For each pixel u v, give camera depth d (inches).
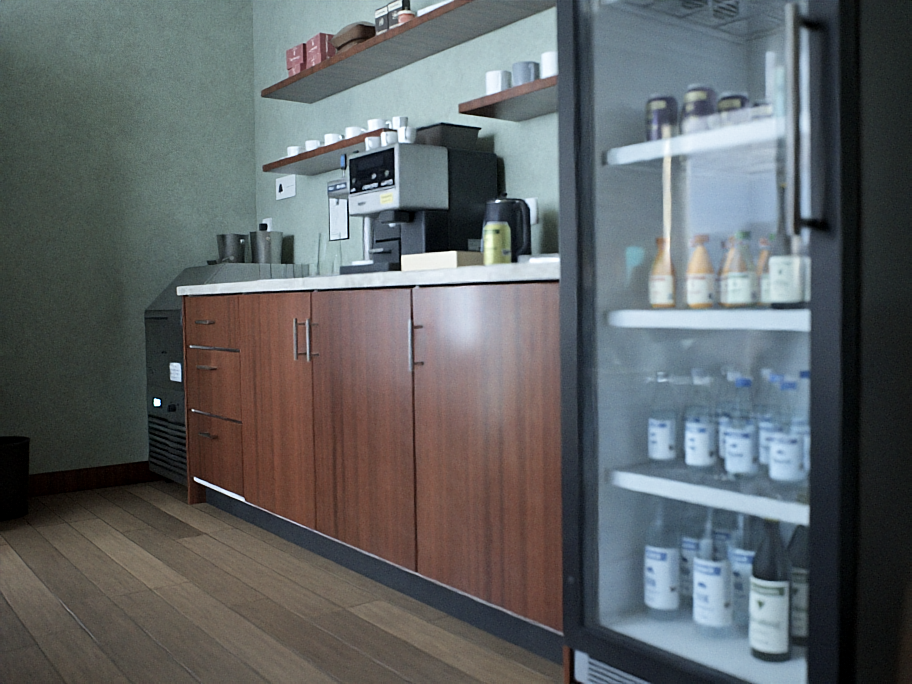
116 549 115.88
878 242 53.14
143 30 158.11
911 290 55.91
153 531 125.08
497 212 100.38
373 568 101.75
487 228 85.82
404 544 91.48
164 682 74.44
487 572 80.56
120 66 155.82
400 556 92.18
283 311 111.87
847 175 50.73
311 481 107.54
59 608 93.03
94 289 154.16
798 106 49.90
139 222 158.68
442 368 84.95
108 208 155.27
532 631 79.87
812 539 52.55
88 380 153.90
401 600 94.85
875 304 53.07
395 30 114.37
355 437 98.64
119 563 109.49
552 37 104.70
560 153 68.55
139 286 158.98
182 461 145.62
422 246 105.13
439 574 86.65
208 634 85.58
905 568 56.43
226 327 126.82
